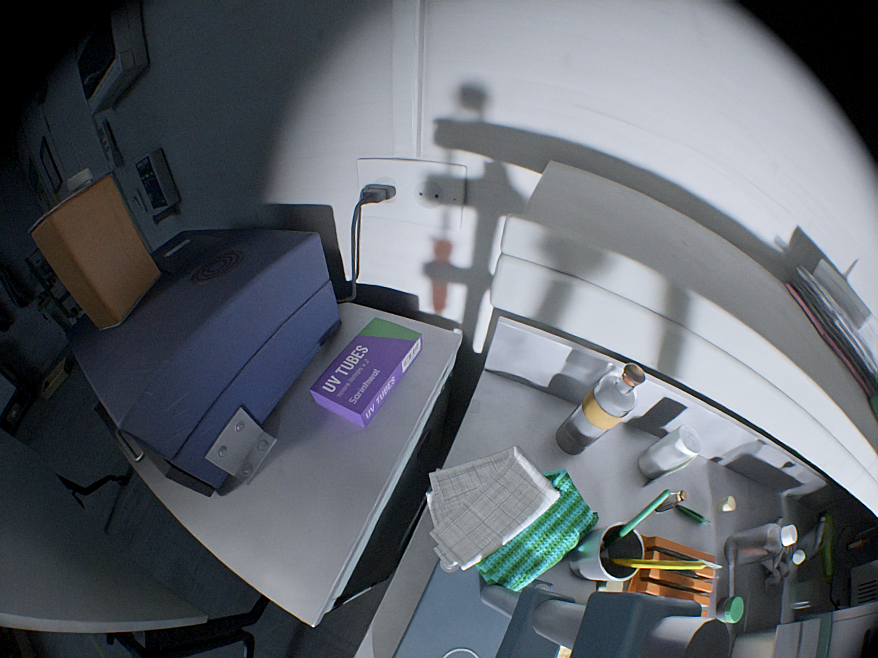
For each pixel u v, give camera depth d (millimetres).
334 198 340
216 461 256
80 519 413
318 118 237
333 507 284
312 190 337
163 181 342
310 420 342
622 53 87
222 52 137
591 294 68
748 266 131
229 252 274
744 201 127
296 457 313
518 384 457
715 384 65
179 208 436
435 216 310
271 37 130
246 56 150
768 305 91
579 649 73
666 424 376
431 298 438
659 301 58
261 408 314
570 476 370
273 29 120
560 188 130
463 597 273
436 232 339
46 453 1016
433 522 333
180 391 195
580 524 296
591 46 95
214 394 236
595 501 348
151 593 365
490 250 331
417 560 308
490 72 153
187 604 426
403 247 377
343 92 202
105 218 143
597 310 71
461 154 241
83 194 102
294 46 146
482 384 455
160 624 289
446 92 184
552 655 122
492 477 356
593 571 251
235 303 224
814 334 92
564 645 98
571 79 132
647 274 55
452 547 301
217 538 250
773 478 308
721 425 313
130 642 251
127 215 173
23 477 277
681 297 54
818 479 225
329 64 170
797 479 266
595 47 94
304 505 283
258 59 157
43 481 381
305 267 296
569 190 131
